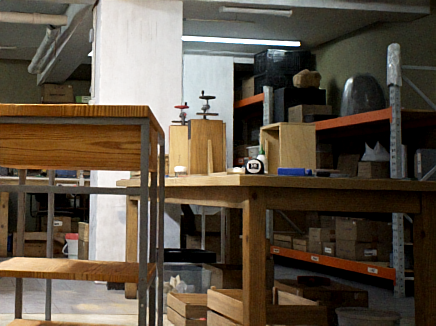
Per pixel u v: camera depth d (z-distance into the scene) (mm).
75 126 2292
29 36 9642
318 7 6212
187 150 4477
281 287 3703
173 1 6100
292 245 7466
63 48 8294
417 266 3021
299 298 3273
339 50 7853
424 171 5742
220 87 8815
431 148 6237
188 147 4127
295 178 2889
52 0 6199
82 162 2276
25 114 2285
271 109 8038
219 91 8809
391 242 6282
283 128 4035
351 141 7533
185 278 5376
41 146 2303
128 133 2261
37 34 9504
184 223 6312
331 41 8036
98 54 6056
